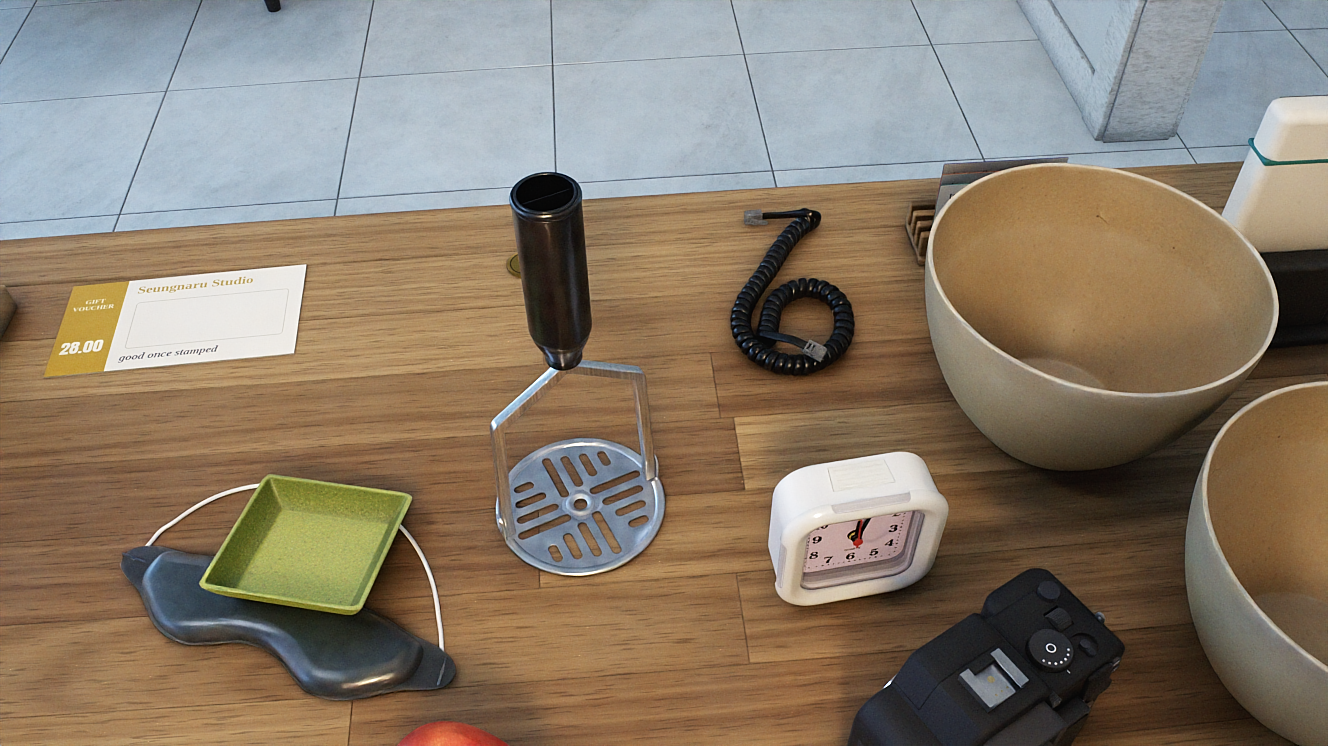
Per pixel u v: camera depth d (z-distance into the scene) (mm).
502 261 782
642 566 615
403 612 598
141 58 2668
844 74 2571
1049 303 699
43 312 755
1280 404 540
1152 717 551
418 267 779
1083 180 658
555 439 676
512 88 2550
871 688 565
